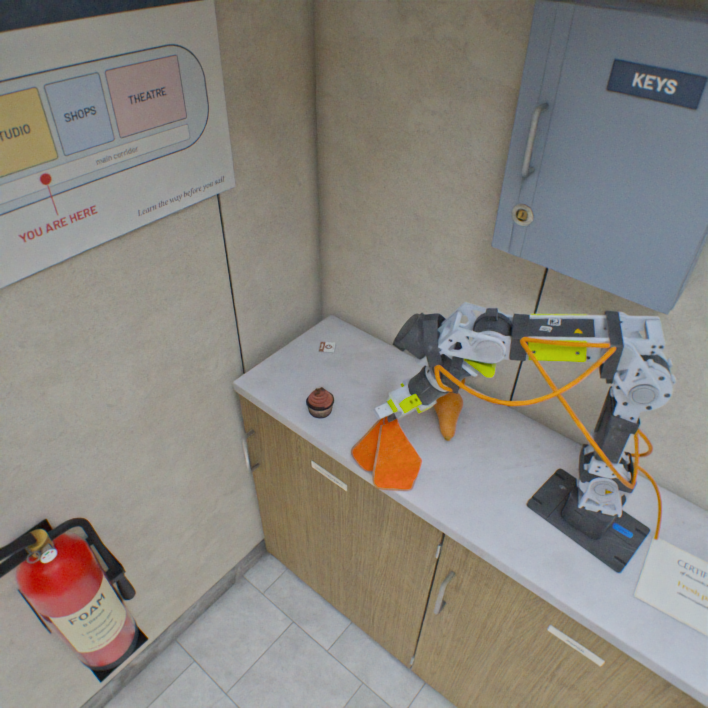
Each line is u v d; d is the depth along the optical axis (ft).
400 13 3.204
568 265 2.963
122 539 4.379
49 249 2.874
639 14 2.164
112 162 2.942
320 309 5.202
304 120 3.976
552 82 2.533
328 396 4.076
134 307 3.520
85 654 3.879
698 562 3.222
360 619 5.363
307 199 4.385
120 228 3.160
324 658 5.604
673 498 3.590
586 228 2.790
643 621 2.961
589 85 2.433
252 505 5.774
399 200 3.946
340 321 5.051
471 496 3.611
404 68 3.379
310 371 4.531
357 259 4.545
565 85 2.502
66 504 3.758
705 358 3.046
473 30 2.979
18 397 3.128
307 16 3.568
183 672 5.464
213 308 4.092
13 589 3.687
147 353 3.772
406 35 3.254
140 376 3.810
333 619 5.923
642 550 3.299
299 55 3.667
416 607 4.399
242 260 4.113
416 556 3.966
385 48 3.391
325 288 5.012
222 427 4.798
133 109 2.901
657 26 2.145
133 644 4.210
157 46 2.845
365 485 3.924
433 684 5.014
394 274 4.354
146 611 5.073
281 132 3.854
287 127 3.877
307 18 3.576
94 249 3.119
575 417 2.530
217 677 5.437
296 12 3.485
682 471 3.507
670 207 2.468
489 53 2.989
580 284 3.344
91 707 5.026
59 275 3.016
